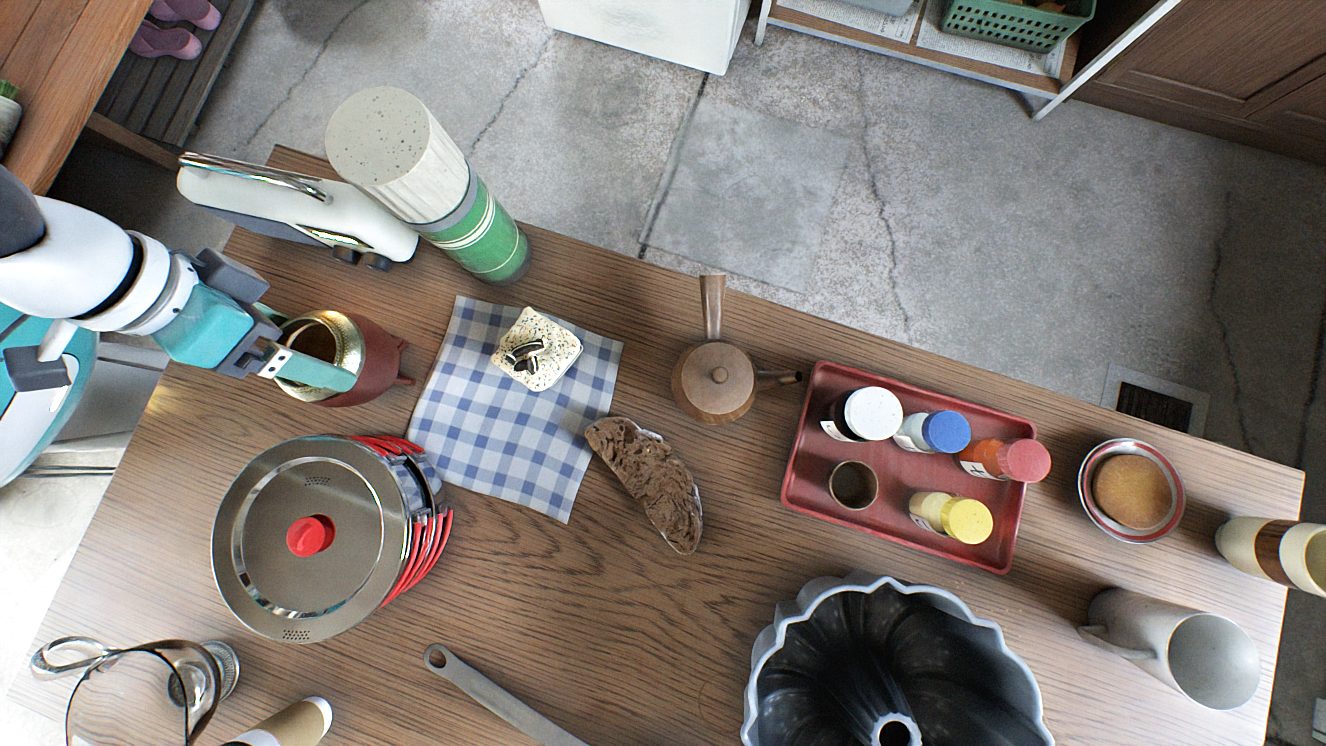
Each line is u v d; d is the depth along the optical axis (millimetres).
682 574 501
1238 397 1177
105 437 621
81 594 521
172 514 531
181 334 308
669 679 487
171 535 527
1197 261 1231
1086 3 1132
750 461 516
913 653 477
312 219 459
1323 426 1159
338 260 516
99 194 1378
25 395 480
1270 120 1171
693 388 456
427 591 508
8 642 1198
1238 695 396
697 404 456
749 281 1268
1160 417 1175
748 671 485
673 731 479
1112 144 1287
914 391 503
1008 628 482
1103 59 1088
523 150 1349
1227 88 1142
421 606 506
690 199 1309
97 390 630
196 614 514
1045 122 1304
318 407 543
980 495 498
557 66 1385
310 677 500
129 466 541
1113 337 1210
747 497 511
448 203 373
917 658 476
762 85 1352
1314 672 1082
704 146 1331
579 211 1315
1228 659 413
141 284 289
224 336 321
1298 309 1204
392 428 536
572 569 506
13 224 238
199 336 310
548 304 551
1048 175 1281
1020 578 489
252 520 431
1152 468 480
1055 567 489
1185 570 484
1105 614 461
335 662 501
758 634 490
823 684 456
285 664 503
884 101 1331
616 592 501
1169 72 1151
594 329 545
